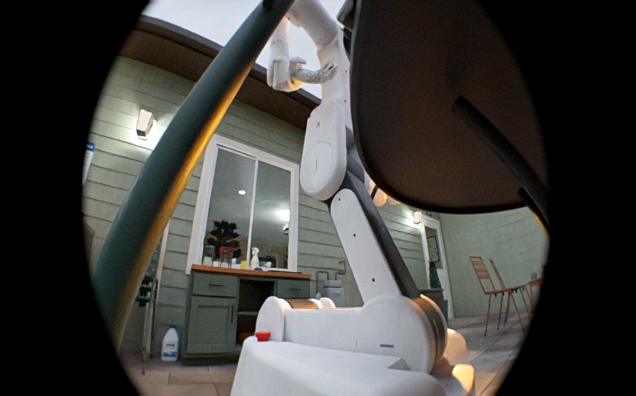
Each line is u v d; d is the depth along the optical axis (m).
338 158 0.565
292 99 3.024
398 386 0.226
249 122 3.013
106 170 1.850
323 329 0.467
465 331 2.836
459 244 5.117
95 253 1.622
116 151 1.945
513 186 0.576
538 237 3.582
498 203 0.689
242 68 0.107
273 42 0.807
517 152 0.248
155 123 2.263
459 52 0.251
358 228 0.506
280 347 0.447
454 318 4.722
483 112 0.338
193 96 0.088
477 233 4.774
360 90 0.313
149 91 2.292
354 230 0.512
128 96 2.129
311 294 2.849
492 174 0.519
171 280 1.986
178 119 0.082
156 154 0.075
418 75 0.287
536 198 0.232
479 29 0.219
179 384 1.175
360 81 0.299
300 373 0.302
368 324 0.400
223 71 0.097
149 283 1.863
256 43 0.115
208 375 1.422
